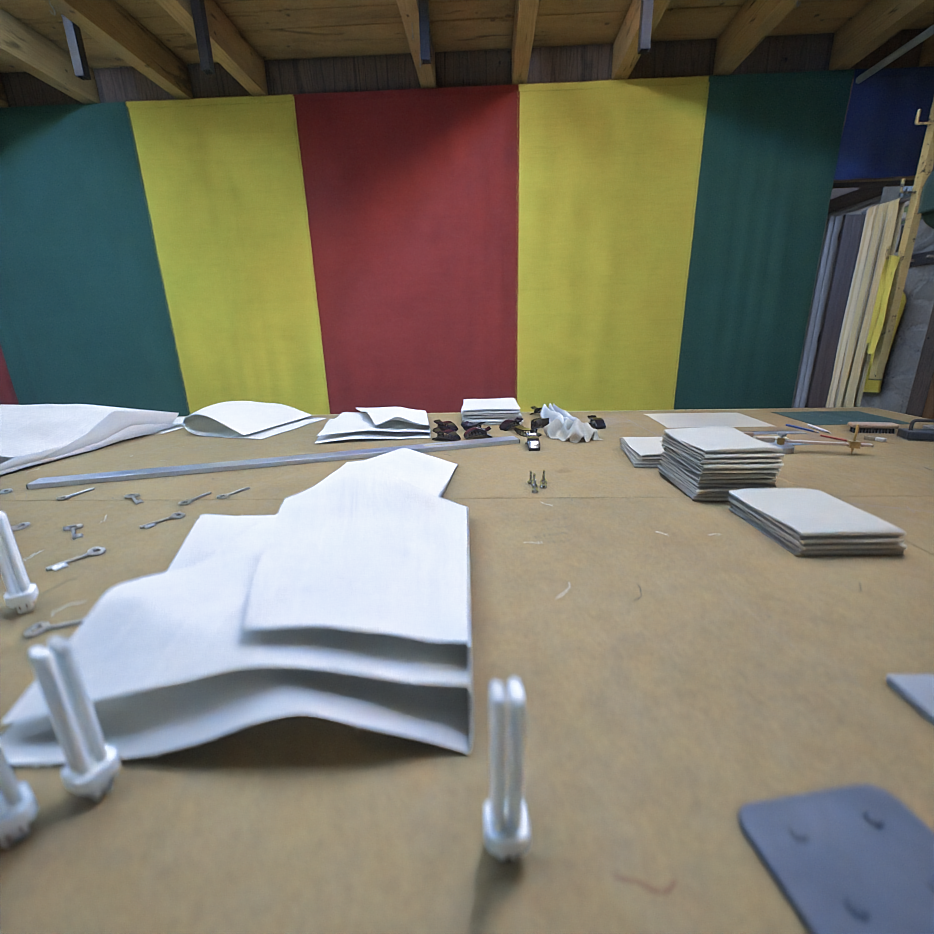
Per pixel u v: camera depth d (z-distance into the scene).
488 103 2.764
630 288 3.036
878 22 2.350
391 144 2.844
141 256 3.089
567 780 0.421
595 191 2.880
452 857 0.362
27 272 3.153
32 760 0.448
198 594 0.569
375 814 0.395
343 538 0.655
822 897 0.325
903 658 0.564
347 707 0.448
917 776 0.418
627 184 2.852
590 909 0.328
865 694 0.511
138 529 0.991
